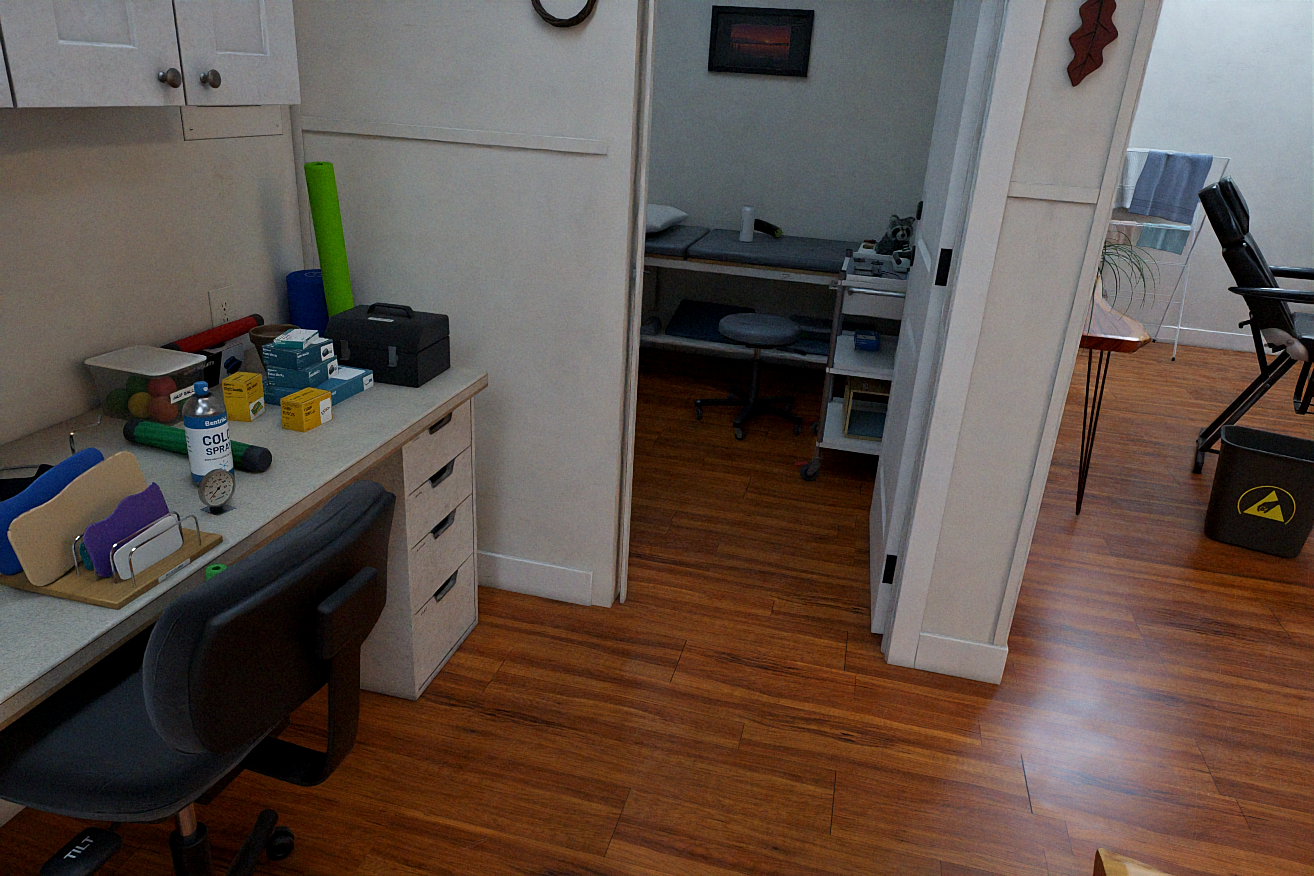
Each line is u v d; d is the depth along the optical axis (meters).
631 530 3.017
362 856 1.712
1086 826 1.896
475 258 2.289
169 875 1.647
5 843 1.691
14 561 1.203
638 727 2.101
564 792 1.896
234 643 0.927
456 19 2.089
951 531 2.235
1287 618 2.741
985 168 1.914
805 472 3.468
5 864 1.648
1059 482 3.626
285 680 1.025
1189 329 5.881
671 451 3.683
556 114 2.110
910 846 1.817
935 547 2.246
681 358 4.934
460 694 2.173
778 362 4.932
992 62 1.881
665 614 2.553
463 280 2.318
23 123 1.576
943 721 2.188
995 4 1.910
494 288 2.305
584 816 1.838
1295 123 5.356
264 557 0.975
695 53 4.488
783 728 2.129
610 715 2.134
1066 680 2.375
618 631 2.461
